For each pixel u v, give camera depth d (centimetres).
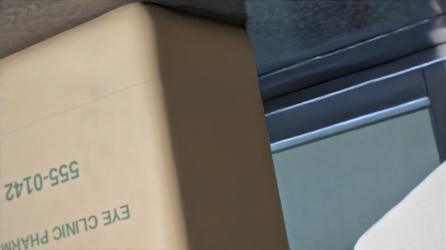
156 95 46.2
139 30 46.7
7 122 50.6
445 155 61.3
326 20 53.9
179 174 45.7
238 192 48.9
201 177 47.1
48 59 49.4
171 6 48.5
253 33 53.9
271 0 49.9
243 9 50.4
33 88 49.9
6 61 50.9
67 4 46.1
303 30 54.8
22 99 50.2
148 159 45.7
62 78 48.9
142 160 45.8
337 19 54.1
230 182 48.6
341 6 52.3
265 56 57.9
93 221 47.2
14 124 50.4
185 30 48.9
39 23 47.7
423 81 62.4
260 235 49.3
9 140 50.4
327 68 62.1
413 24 57.3
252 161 50.4
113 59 47.3
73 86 48.5
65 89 48.8
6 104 50.8
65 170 48.4
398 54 61.8
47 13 46.7
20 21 47.1
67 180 48.2
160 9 47.8
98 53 47.8
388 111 63.6
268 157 51.3
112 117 47.1
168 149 45.7
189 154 46.7
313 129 65.6
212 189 47.5
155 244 45.1
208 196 47.1
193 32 49.3
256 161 50.6
